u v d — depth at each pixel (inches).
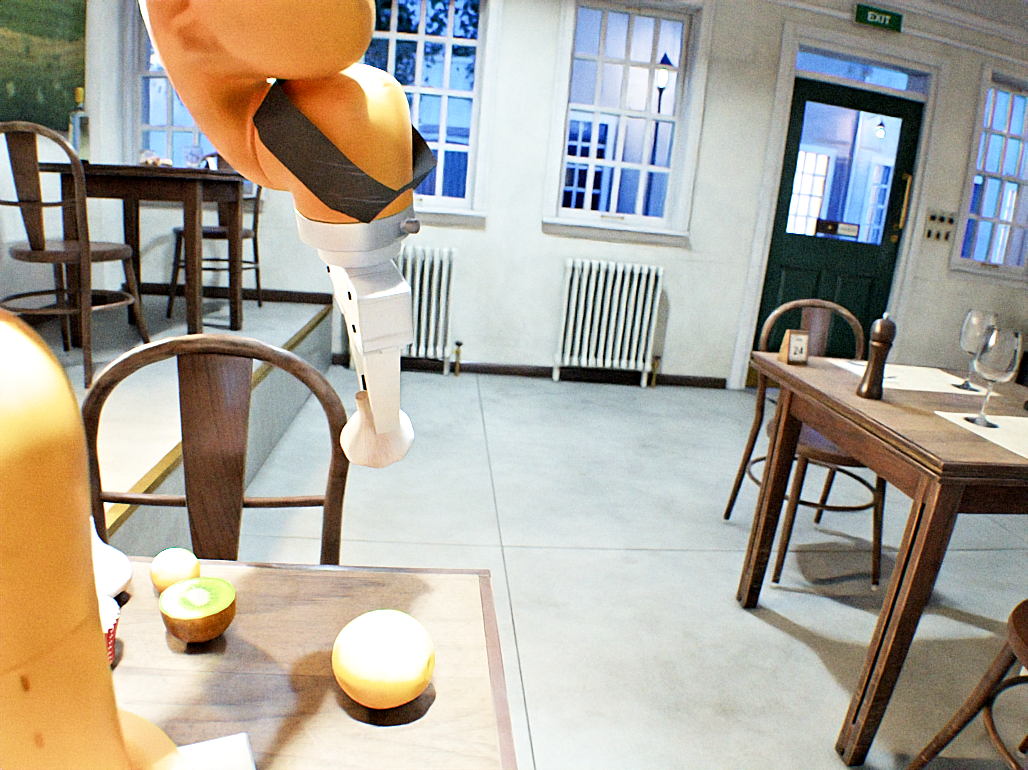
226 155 15.39
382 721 16.58
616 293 156.28
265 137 14.87
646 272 155.24
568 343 158.68
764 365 67.84
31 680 7.39
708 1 143.57
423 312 153.33
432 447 114.10
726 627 70.30
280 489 93.11
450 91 148.93
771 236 163.11
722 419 145.07
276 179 15.76
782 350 65.92
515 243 156.43
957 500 44.40
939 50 151.39
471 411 134.98
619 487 104.64
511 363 164.72
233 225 116.41
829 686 61.49
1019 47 152.50
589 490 102.57
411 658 16.21
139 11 138.45
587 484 104.73
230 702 16.57
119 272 137.90
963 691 60.97
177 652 18.14
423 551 80.71
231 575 22.18
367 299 15.72
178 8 11.64
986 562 88.18
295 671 18.02
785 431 67.79
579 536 87.93
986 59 152.86
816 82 153.04
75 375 87.81
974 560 88.61
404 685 16.05
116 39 124.35
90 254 78.75
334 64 12.69
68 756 7.99
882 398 55.28
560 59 144.74
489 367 163.84
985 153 166.28
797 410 65.52
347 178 14.79
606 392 157.89
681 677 61.88
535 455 114.78
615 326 164.47
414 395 142.00
